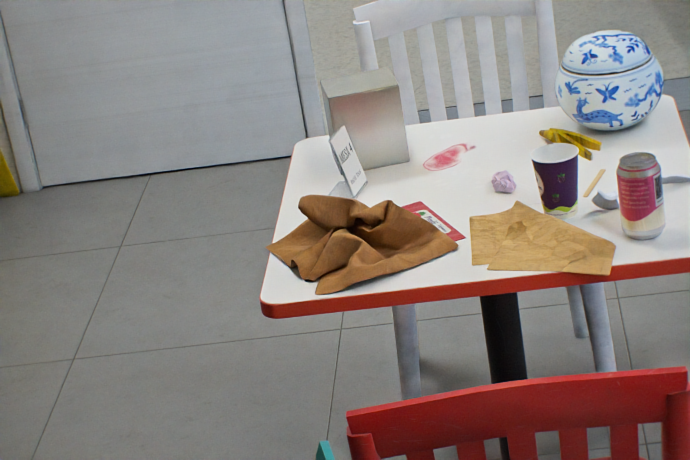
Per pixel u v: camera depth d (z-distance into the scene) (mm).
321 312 2630
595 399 2085
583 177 2891
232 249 4722
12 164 5341
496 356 3007
